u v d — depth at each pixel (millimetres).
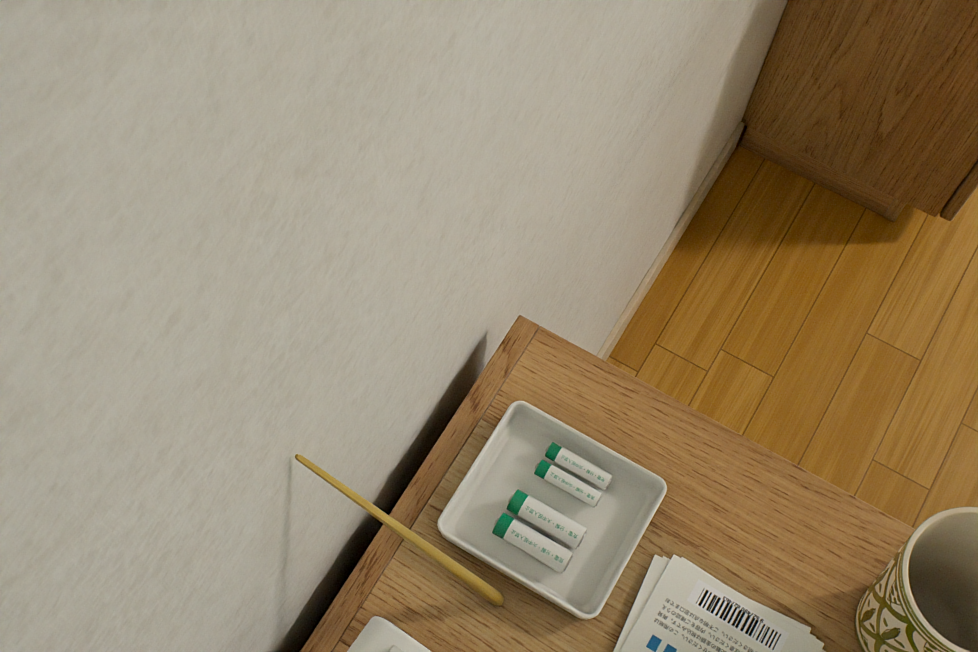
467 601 765
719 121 1492
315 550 725
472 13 505
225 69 345
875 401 1608
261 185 404
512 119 641
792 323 1650
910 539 666
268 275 448
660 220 1456
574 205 917
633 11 770
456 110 549
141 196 338
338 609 761
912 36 1436
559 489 793
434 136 540
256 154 389
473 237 691
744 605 763
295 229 449
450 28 490
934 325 1655
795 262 1688
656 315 1649
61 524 397
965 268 1692
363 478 743
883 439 1587
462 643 754
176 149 342
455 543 768
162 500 465
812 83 1582
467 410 816
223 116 357
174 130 336
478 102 573
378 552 776
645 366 1619
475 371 893
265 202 413
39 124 281
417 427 810
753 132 1722
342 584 845
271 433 542
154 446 432
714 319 1649
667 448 809
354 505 758
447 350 775
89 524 416
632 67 855
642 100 953
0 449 338
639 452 808
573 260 1037
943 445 1586
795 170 1740
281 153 405
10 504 359
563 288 1064
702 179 1653
